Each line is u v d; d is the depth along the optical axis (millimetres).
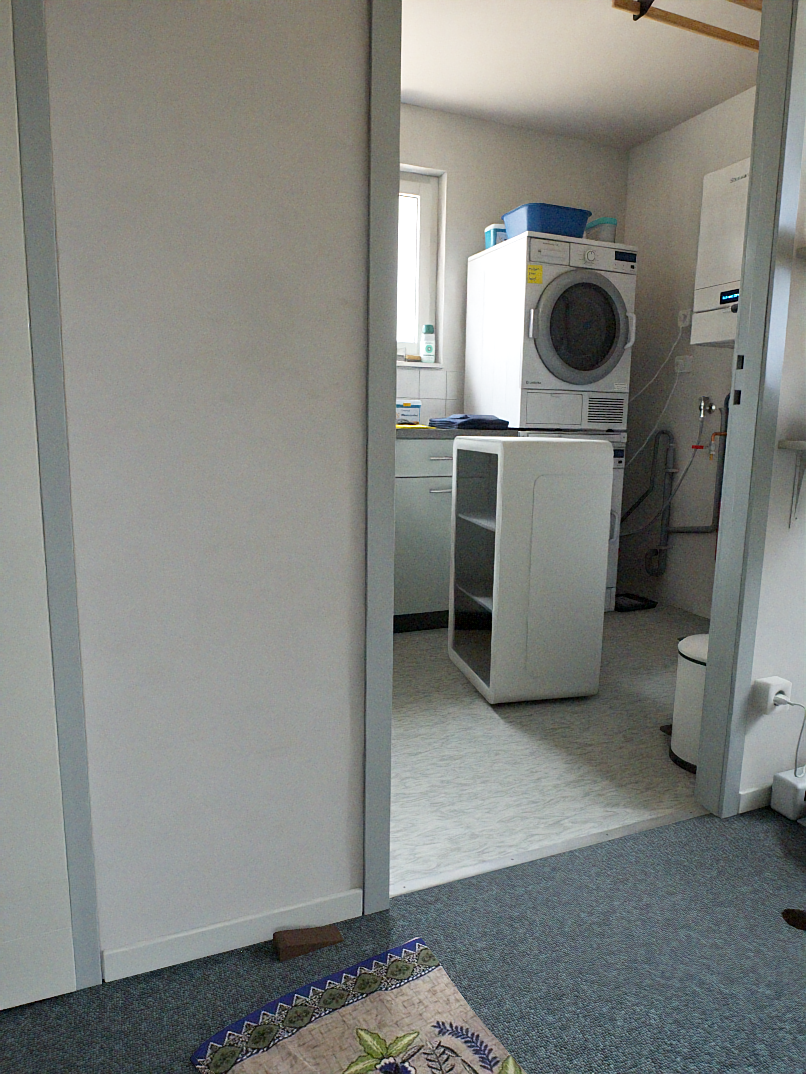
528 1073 995
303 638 1194
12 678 1003
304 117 1064
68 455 1011
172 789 1147
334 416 1155
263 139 1046
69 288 979
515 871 1452
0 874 1038
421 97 3209
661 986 1155
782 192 1433
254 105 1034
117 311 1007
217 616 1131
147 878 1153
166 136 995
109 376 1016
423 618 3133
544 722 2188
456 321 3544
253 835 1215
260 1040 1032
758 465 1525
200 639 1126
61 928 1085
